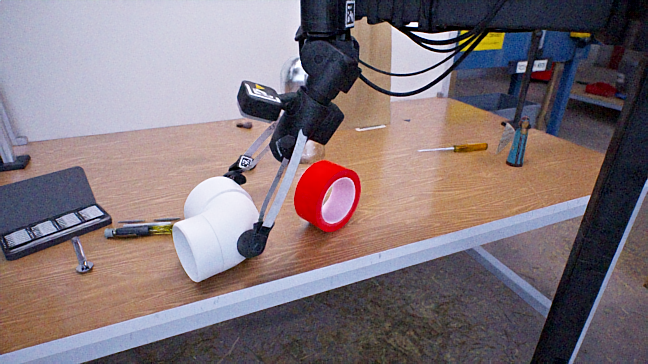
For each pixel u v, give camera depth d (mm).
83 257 550
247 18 1096
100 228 656
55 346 452
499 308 1450
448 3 454
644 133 400
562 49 1998
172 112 1122
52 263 572
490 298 1487
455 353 1269
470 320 1391
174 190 780
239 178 647
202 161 911
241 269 564
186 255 562
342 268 586
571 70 2092
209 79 1125
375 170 875
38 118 997
